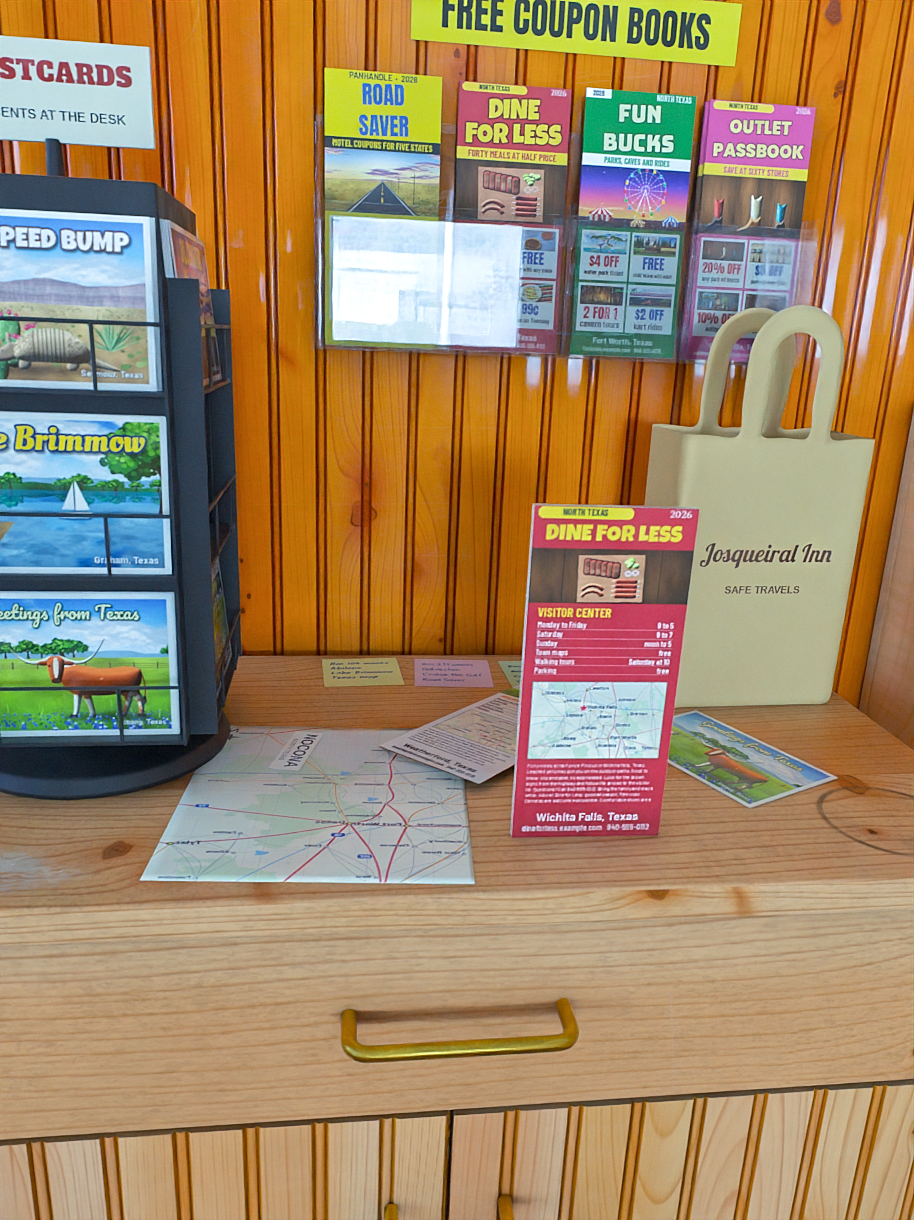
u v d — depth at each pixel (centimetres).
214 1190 61.6
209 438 75.3
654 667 59.1
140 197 55.4
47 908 52.6
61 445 58.4
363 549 94.5
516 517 95.3
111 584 62.2
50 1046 56.6
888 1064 65.6
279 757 71.9
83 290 55.8
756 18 84.1
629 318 87.7
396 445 91.6
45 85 59.7
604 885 57.1
